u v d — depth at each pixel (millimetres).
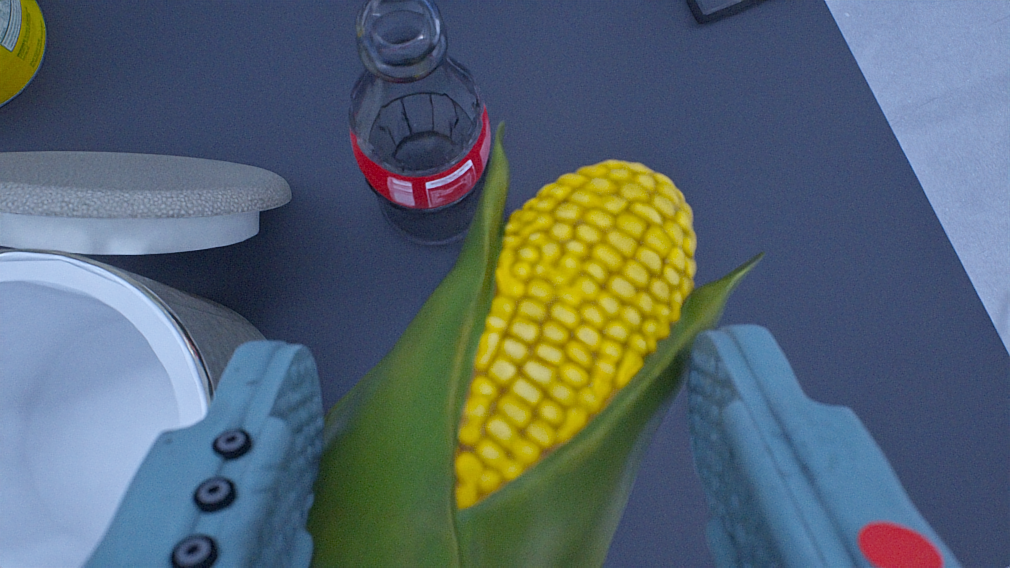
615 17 384
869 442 96
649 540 345
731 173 374
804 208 373
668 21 385
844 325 365
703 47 384
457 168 258
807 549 82
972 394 362
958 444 358
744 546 107
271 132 367
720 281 141
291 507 113
